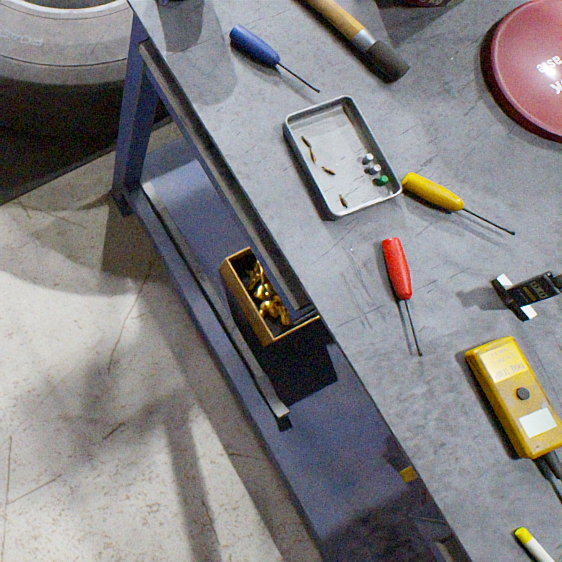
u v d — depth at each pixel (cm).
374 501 151.4
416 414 85.7
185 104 105.6
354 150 96.1
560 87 97.4
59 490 167.6
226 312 162.6
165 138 195.3
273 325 161.2
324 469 153.4
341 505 151.2
